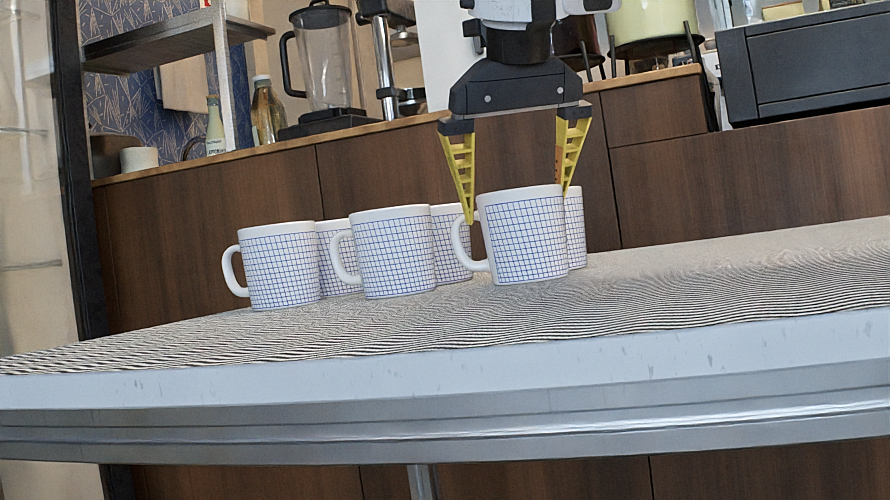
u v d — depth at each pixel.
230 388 0.420
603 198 1.408
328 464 0.413
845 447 1.266
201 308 1.714
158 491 1.770
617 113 1.398
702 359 0.341
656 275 0.637
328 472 1.608
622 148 1.395
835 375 0.331
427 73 1.594
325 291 0.922
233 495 1.694
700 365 0.341
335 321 0.607
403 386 0.387
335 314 0.674
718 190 1.339
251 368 0.416
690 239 1.356
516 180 1.463
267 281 0.829
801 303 0.363
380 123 1.554
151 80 2.813
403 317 0.571
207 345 0.538
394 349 0.404
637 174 1.387
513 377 0.369
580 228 0.866
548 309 0.498
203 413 0.438
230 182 1.683
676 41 1.496
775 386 0.340
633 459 1.392
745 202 1.323
